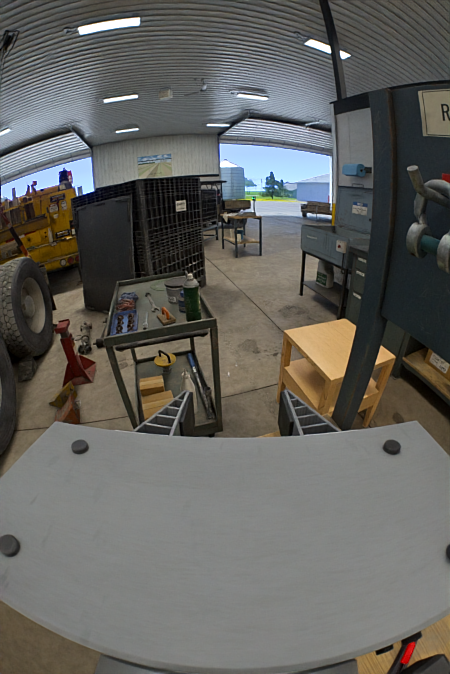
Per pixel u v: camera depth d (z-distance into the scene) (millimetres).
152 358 1922
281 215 14668
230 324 2784
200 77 5392
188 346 2450
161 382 1617
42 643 312
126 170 13194
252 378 2016
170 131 11919
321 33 2468
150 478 61
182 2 1710
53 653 285
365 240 2289
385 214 295
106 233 2690
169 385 1681
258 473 63
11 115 4209
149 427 115
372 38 2030
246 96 6806
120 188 2429
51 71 2963
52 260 3869
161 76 4989
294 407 136
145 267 2752
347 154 2469
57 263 3891
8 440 1342
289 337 1455
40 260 3804
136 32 2506
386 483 51
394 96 188
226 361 2224
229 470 65
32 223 3670
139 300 1363
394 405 1605
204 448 74
